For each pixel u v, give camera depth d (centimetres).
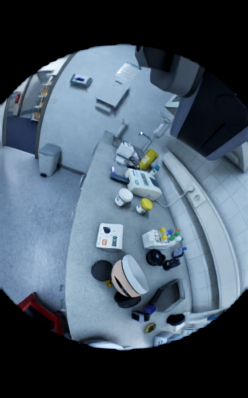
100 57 30.6
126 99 85.7
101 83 65.3
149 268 31.2
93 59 31.7
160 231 33.4
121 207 43.9
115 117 104.0
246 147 15.3
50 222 93.8
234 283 11.5
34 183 104.9
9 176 79.8
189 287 31.9
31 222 78.7
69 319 8.6
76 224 28.2
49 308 33.1
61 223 101.5
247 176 23.6
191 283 33.7
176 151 77.7
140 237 38.9
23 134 131.3
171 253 42.1
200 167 53.9
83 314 11.6
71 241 24.2
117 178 52.1
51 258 71.7
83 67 40.0
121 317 14.5
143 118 106.3
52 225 93.4
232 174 32.7
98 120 104.8
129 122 110.4
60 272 68.0
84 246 25.4
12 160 91.6
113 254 28.6
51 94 59.1
